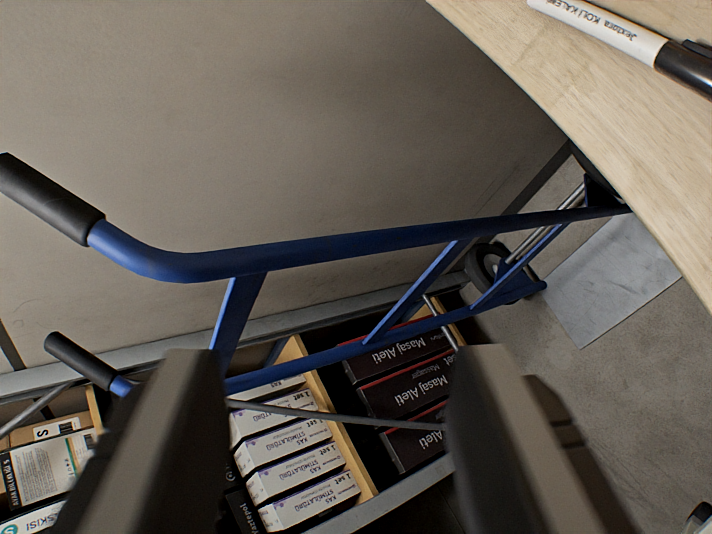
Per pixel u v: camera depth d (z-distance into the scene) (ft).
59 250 1.606
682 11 0.544
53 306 1.856
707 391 2.765
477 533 0.175
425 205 2.966
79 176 1.386
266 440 2.880
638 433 3.246
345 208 2.513
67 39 0.989
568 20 0.660
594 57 0.674
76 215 0.965
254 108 1.589
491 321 4.408
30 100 1.062
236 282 1.245
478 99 2.226
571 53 0.707
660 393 3.073
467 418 0.199
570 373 3.746
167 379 0.176
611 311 3.346
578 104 0.719
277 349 3.662
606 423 3.488
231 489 3.210
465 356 0.205
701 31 0.530
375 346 2.555
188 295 2.436
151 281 2.142
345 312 3.527
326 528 2.401
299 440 2.993
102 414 2.900
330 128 1.897
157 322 2.499
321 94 1.699
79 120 1.212
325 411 3.158
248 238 2.283
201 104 1.444
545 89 0.765
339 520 2.468
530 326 4.040
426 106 2.081
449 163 2.650
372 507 2.614
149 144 1.460
